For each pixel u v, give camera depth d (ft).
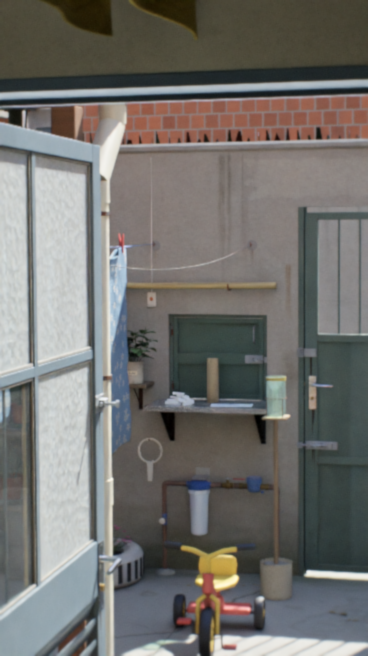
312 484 22.784
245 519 23.138
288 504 22.932
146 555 23.632
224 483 22.828
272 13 6.522
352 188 22.289
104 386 11.598
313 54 6.487
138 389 23.454
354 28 6.431
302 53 6.499
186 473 23.342
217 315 23.070
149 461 23.426
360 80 6.449
